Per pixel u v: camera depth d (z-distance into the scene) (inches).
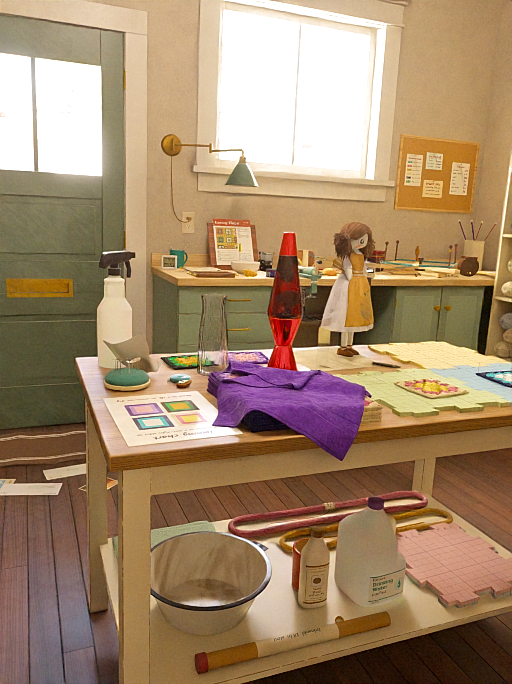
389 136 138.47
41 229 114.99
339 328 66.07
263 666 48.87
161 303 117.74
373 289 129.24
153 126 119.17
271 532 69.09
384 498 78.70
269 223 132.82
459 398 52.90
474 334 131.48
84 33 110.39
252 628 53.34
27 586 71.25
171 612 51.27
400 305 122.45
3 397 118.84
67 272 118.31
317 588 55.99
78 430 121.23
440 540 68.26
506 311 130.78
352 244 66.36
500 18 143.57
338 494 99.00
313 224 136.89
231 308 108.68
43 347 119.83
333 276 118.84
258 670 48.42
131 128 116.96
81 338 122.26
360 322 66.62
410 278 122.10
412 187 144.13
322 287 139.94
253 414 42.94
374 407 46.45
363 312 67.09
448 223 150.84
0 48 105.93
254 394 46.41
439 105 142.57
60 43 109.28
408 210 145.61
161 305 117.81
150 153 120.07
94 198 117.23
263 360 65.30
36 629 64.05
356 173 141.12
